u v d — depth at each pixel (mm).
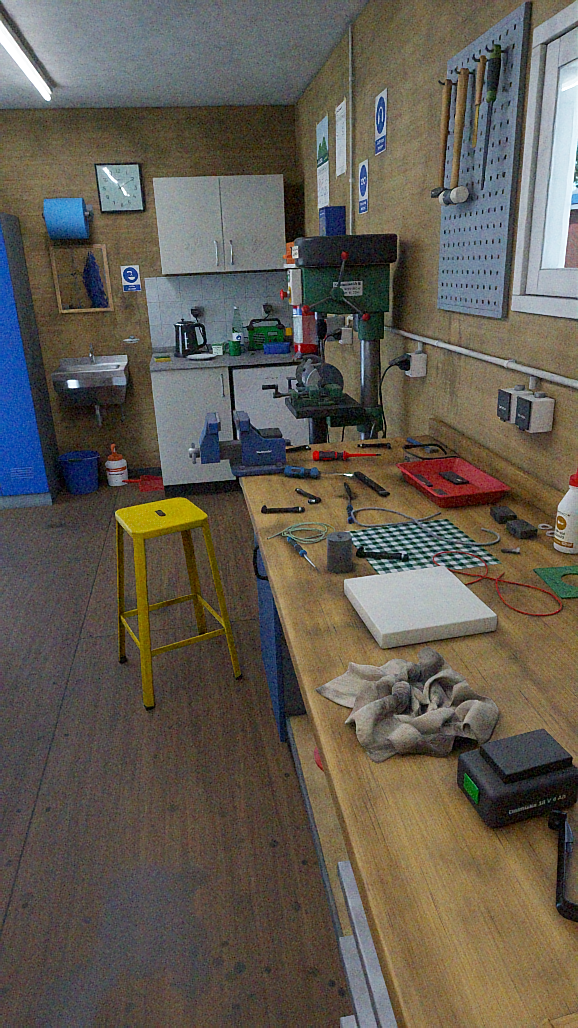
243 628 2832
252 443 1931
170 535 3847
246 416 1940
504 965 575
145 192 4286
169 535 3848
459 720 864
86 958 1501
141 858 1749
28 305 4272
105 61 3181
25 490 4345
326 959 1476
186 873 1700
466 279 1901
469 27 1777
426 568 1244
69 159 4157
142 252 4409
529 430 1546
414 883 654
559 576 1250
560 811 697
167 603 2635
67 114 4071
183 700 2379
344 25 2836
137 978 1454
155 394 4180
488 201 1725
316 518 1591
